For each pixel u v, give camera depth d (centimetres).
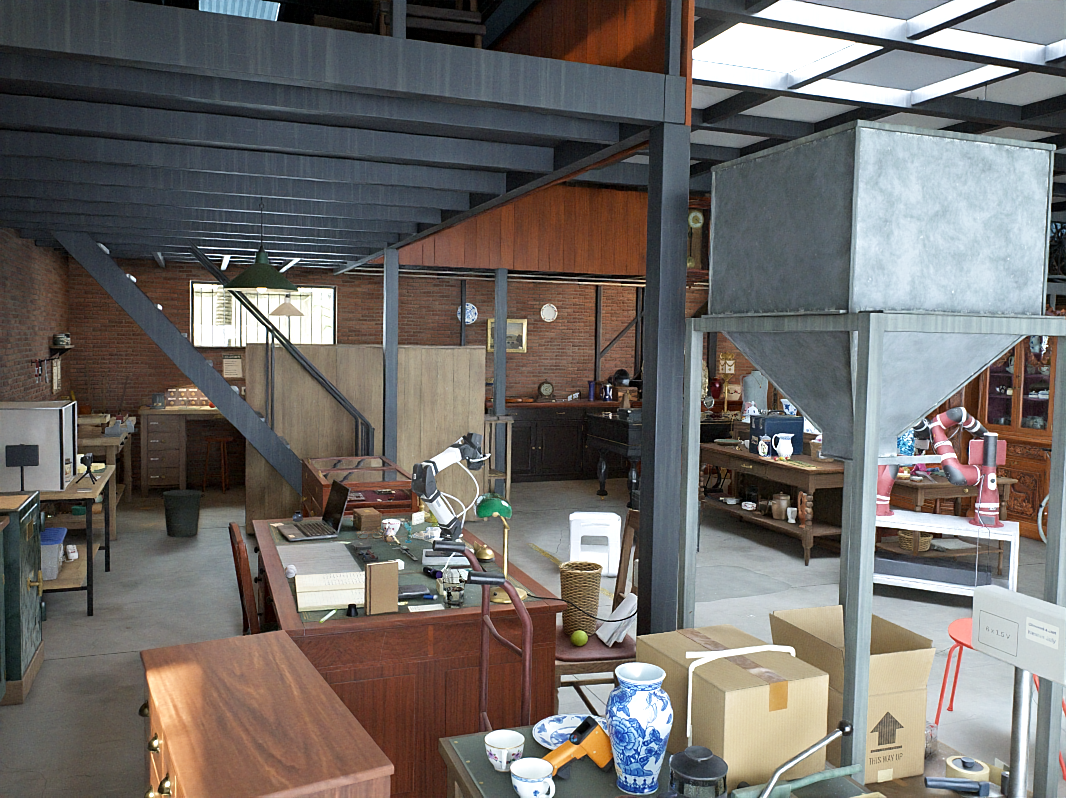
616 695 182.1
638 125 299.2
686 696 192.7
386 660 301.4
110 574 627.6
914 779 238.2
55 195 471.4
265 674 230.6
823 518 750.4
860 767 182.5
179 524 744.0
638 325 1164.2
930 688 446.3
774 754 185.6
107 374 952.3
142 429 914.5
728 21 427.8
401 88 253.1
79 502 779.3
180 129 320.2
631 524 392.5
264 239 669.2
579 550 641.5
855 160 203.1
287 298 930.9
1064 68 491.3
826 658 237.7
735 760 181.7
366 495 533.0
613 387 1108.7
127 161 370.7
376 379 785.0
